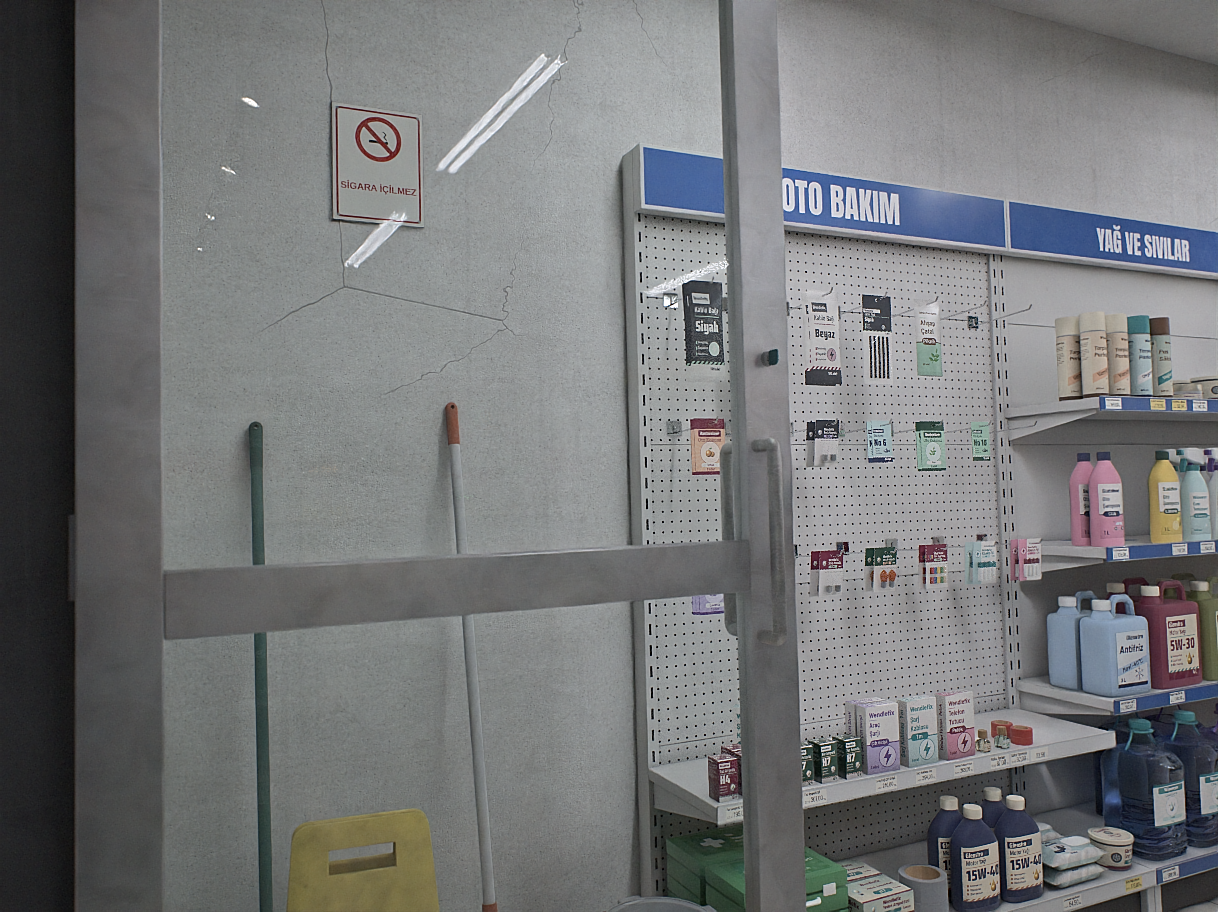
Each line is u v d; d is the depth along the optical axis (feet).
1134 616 8.164
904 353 8.430
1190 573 9.164
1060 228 9.120
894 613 8.232
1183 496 8.568
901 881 6.768
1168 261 9.774
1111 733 7.781
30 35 3.572
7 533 3.460
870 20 8.685
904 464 8.365
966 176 9.094
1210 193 10.667
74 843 3.499
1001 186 9.285
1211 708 9.956
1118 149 10.045
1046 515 9.074
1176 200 10.408
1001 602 8.771
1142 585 8.890
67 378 3.566
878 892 6.515
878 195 8.182
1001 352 8.891
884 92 8.712
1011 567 8.233
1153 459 9.768
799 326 7.960
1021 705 8.748
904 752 6.999
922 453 7.730
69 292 3.583
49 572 3.509
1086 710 8.109
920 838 8.227
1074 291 9.397
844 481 8.076
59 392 3.553
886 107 8.713
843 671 7.971
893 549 7.557
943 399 8.596
